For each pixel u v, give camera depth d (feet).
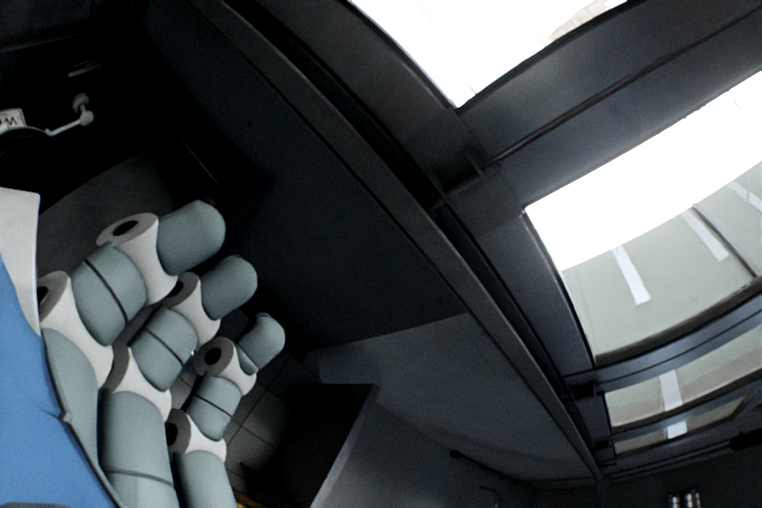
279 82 0.754
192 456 0.200
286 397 2.434
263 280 2.304
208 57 1.110
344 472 2.398
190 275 0.314
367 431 2.883
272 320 0.406
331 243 1.636
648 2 0.235
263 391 2.300
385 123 0.894
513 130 0.737
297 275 2.009
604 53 0.448
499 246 1.009
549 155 0.730
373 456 2.746
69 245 0.613
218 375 0.304
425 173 0.956
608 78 0.490
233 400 0.307
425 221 0.881
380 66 0.769
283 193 1.541
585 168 0.694
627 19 0.325
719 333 0.596
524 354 1.079
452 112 0.775
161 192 1.061
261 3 0.705
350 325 2.146
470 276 0.942
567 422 1.335
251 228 1.896
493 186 0.870
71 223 0.641
